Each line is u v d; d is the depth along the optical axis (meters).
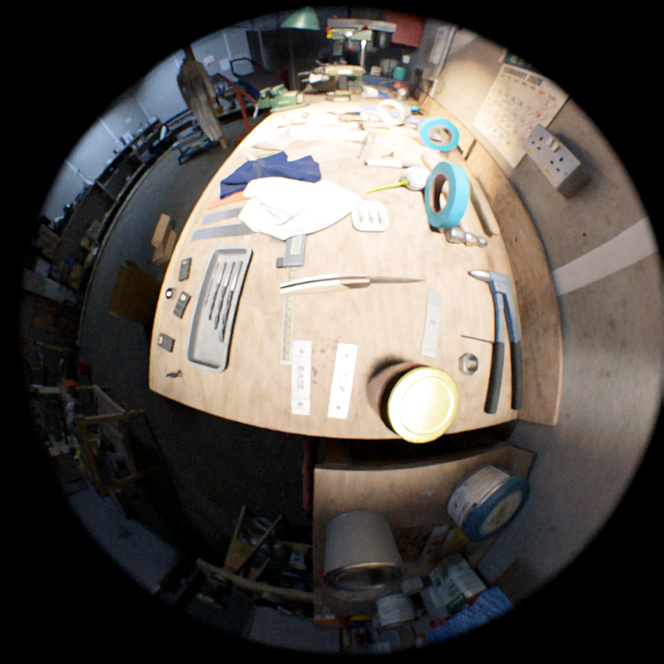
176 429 1.022
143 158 1.304
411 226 0.307
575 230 0.116
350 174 0.327
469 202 0.332
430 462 0.255
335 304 0.279
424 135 0.322
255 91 0.833
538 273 0.225
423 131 0.308
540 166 0.116
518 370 0.251
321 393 0.259
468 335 0.278
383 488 0.236
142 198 1.459
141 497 0.668
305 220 0.297
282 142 0.324
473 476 0.223
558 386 0.168
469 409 0.259
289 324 0.269
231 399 0.252
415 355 0.271
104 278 1.211
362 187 0.320
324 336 0.272
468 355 0.256
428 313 0.278
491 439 0.307
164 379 0.250
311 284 0.252
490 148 0.255
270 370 0.262
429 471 0.241
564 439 0.127
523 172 0.189
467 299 0.288
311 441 0.571
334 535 0.176
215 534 0.829
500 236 0.320
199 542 0.755
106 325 1.112
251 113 1.878
